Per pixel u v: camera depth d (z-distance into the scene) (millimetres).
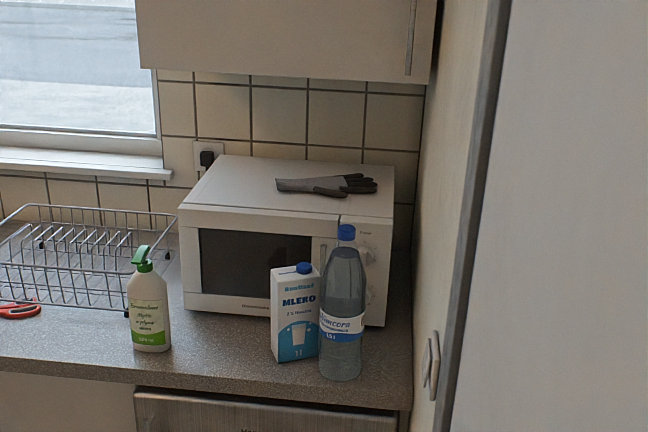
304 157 1737
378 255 1366
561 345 308
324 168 1618
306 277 1269
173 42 1314
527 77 430
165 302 1315
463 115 782
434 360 830
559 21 357
